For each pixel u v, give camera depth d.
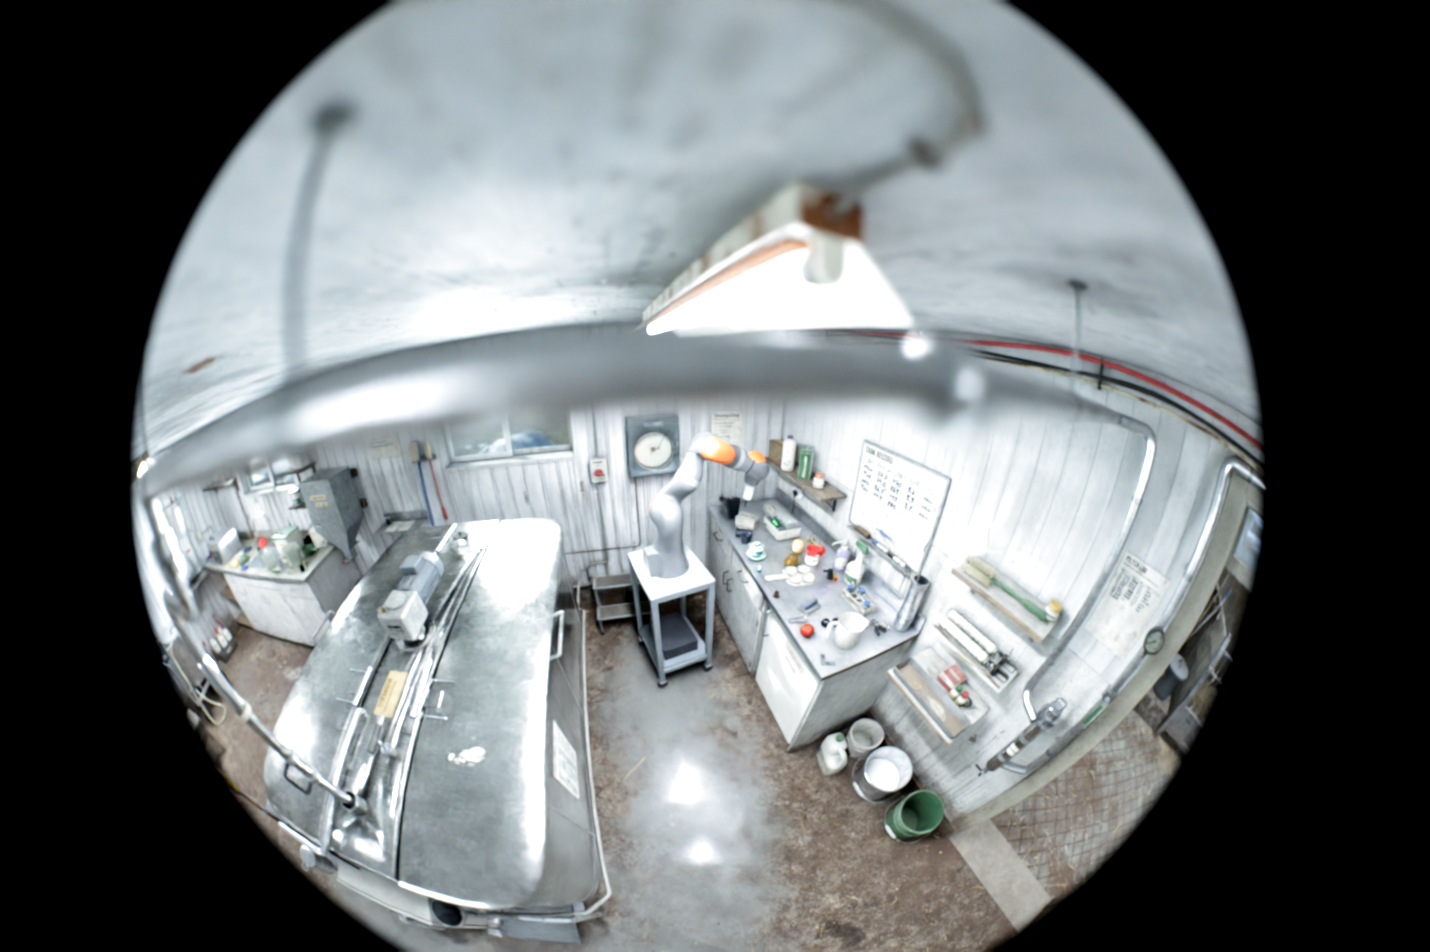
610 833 0.999
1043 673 0.582
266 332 0.222
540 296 0.741
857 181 0.192
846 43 0.051
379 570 1.212
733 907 0.612
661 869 0.826
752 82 0.094
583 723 1.239
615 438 2.217
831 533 2.021
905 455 1.387
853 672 1.223
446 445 1.982
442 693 0.726
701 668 2.128
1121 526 0.407
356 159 0.067
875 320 0.348
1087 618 0.509
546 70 0.070
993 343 0.835
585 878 0.491
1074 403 0.227
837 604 1.536
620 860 0.854
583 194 0.234
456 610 1.092
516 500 2.172
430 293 0.468
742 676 2.055
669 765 1.430
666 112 0.125
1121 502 0.438
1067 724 0.441
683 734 1.633
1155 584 0.274
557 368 0.101
